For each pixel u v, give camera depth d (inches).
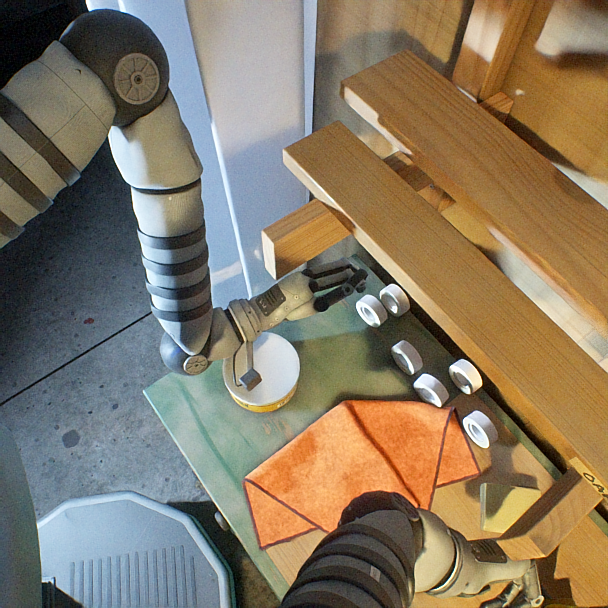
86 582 48.15
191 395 32.70
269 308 28.85
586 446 13.61
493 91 20.74
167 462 63.70
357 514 18.02
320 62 30.39
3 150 16.80
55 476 62.47
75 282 75.08
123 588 48.04
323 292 36.40
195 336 26.97
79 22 17.79
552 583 28.15
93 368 69.07
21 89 17.07
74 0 73.78
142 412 66.51
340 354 34.27
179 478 62.86
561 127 19.72
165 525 50.77
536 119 20.46
